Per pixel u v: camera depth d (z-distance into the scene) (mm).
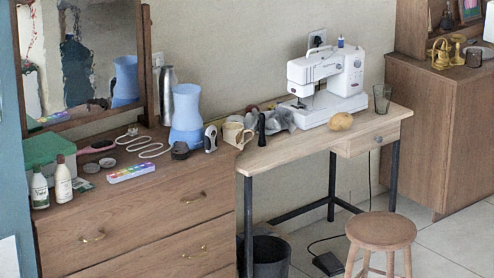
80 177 3726
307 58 4338
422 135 5002
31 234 3411
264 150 4157
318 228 5074
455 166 4951
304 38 4649
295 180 4934
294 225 5034
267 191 4834
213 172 3913
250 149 4167
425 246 4904
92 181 3697
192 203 3840
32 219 3442
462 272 4685
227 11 4302
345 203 5005
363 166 5233
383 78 5102
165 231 3855
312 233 5029
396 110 4524
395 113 4493
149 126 4109
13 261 3396
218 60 4363
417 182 5122
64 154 3641
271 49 4540
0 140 3209
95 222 3622
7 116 3197
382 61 5053
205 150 3899
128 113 4148
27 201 3356
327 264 4691
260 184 4787
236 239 4570
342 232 5036
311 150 4173
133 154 3900
